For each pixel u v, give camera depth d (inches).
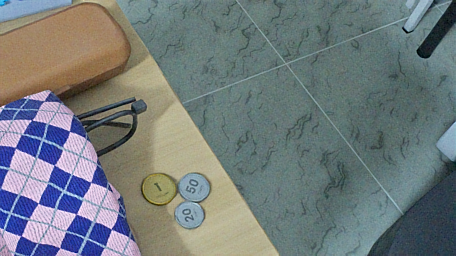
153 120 18.22
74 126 15.31
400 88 50.14
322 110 48.05
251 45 51.02
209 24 51.84
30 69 16.83
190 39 50.67
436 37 50.15
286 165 44.82
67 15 18.07
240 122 46.53
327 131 46.93
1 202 14.40
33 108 15.72
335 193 43.94
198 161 17.60
